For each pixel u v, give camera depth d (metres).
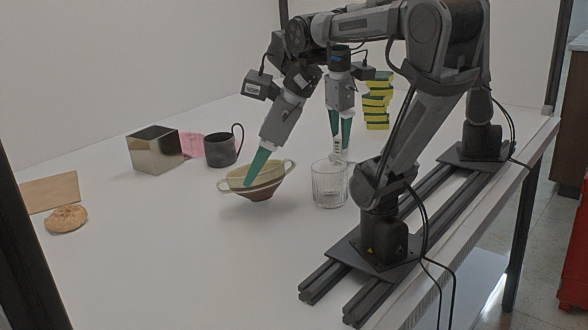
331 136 1.357
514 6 1.388
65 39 1.306
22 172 1.273
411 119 0.590
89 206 1.058
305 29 0.711
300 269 0.791
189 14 1.617
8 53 1.198
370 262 0.730
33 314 0.265
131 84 1.504
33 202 1.087
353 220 0.924
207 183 1.126
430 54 0.510
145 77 1.539
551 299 1.810
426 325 1.436
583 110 2.297
